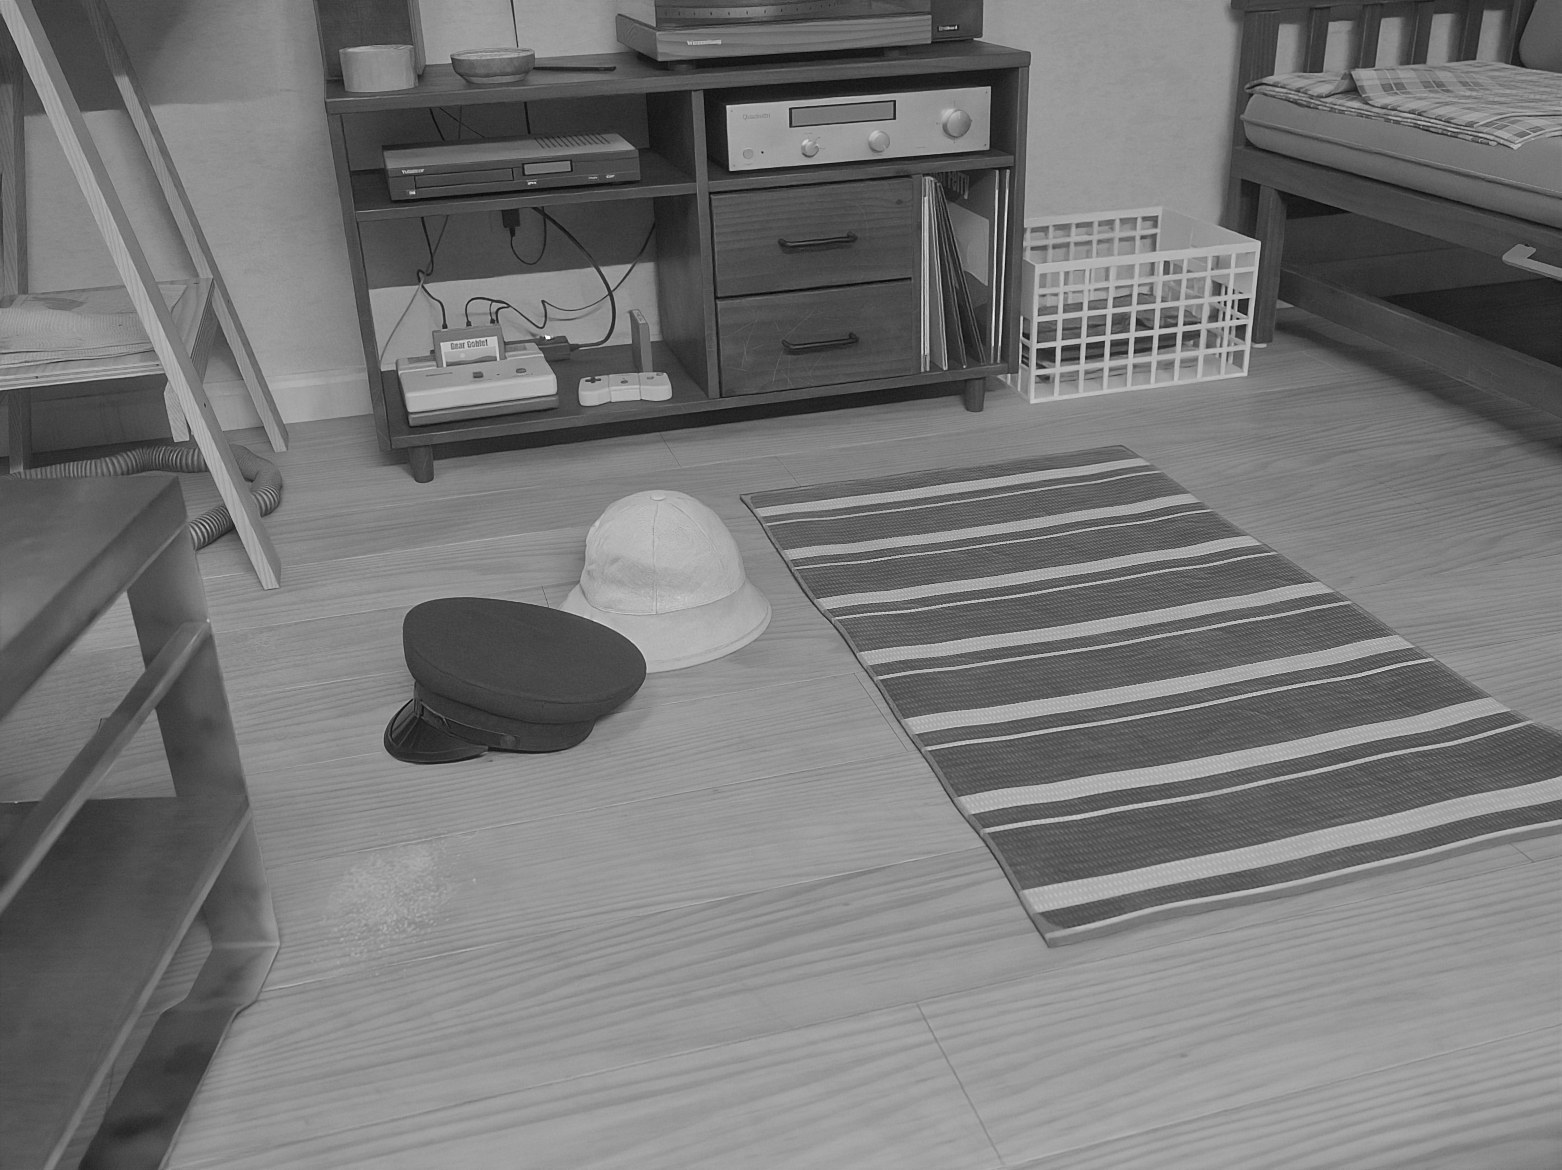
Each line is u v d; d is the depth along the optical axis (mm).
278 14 2341
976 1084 1121
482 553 2051
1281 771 1483
